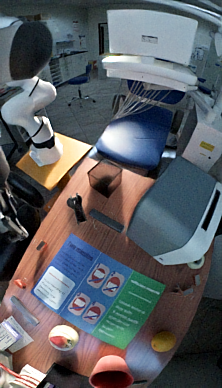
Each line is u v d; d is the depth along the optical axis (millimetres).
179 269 339
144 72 489
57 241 386
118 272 343
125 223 416
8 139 1852
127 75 544
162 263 326
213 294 657
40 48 94
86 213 433
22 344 193
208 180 235
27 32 66
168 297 299
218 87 2241
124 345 223
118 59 531
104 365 152
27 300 286
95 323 266
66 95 2608
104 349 219
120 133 987
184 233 190
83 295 309
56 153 682
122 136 971
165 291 309
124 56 637
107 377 136
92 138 1737
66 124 1937
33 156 721
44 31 79
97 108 2181
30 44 81
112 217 426
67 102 2383
